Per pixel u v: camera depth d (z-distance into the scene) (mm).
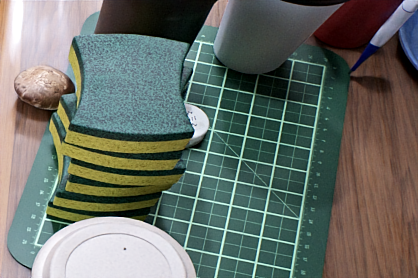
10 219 662
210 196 679
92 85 533
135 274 524
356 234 673
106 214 639
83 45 550
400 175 703
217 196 679
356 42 758
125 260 528
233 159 698
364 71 757
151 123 520
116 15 617
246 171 693
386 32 675
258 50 702
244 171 693
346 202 687
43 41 753
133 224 538
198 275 643
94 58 545
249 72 740
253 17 664
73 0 780
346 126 725
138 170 565
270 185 687
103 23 642
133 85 535
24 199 668
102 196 613
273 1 634
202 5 586
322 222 673
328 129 719
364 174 702
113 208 631
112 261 527
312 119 723
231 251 655
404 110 737
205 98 728
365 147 715
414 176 704
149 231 535
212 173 690
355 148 714
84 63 542
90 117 520
